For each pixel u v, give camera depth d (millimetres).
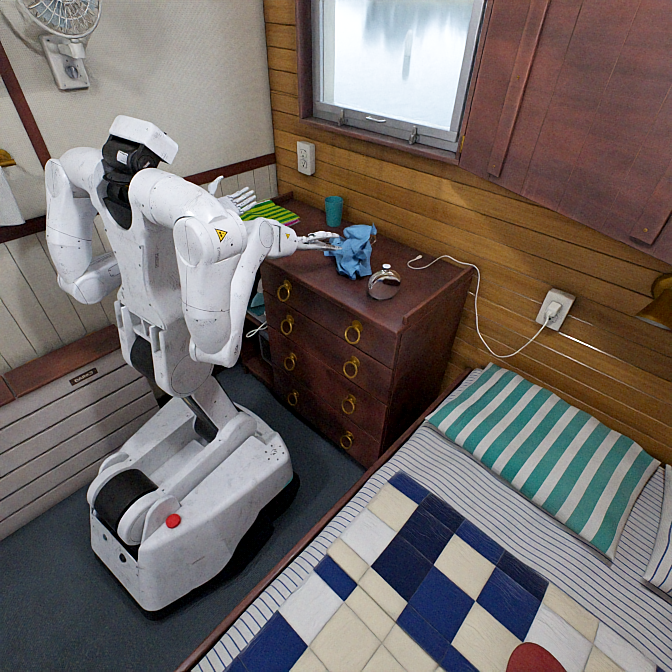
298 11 1260
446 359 1594
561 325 1226
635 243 772
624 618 871
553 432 1114
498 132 964
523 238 1178
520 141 929
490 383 1268
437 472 1132
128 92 1239
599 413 1279
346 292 1243
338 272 1331
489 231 1240
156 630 1275
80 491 1620
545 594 874
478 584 881
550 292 1168
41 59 1059
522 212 1144
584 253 1084
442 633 818
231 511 1231
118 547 1195
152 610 1215
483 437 1114
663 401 1129
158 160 780
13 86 1040
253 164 1687
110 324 1555
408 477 1100
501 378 1276
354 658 798
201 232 680
